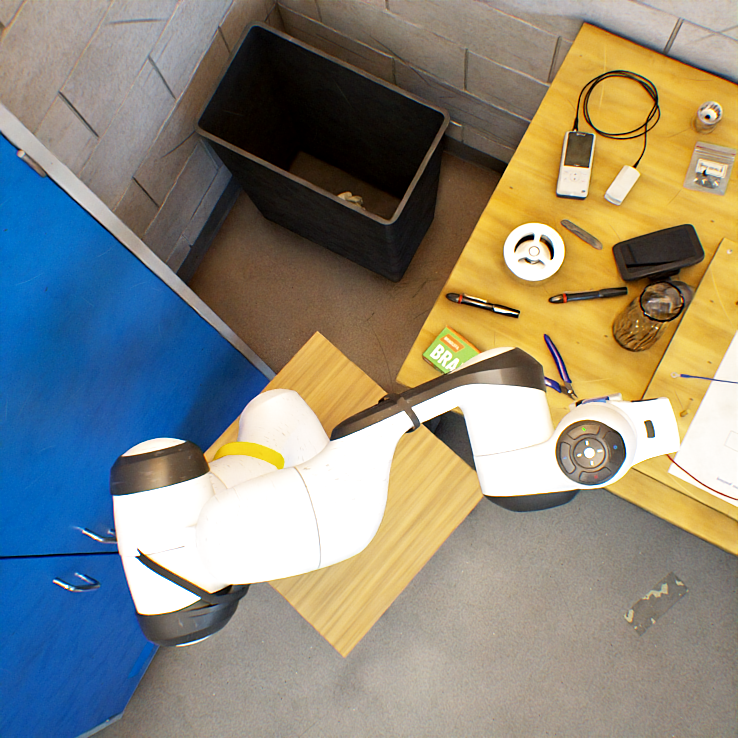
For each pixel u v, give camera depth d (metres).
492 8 1.970
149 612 1.008
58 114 1.800
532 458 1.032
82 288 1.160
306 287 2.713
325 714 2.490
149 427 1.604
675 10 1.700
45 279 1.073
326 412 1.702
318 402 1.707
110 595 1.857
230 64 2.180
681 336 1.692
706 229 1.744
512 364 1.058
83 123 1.901
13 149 0.915
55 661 1.747
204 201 2.591
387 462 1.010
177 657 2.543
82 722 2.118
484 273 1.757
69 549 1.538
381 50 2.387
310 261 2.727
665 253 1.696
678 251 1.690
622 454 1.000
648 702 2.444
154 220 2.364
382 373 2.650
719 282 1.706
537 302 1.740
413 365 1.733
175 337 1.517
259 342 2.692
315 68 2.240
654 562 2.505
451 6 2.038
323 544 0.966
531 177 1.786
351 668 2.507
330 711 2.491
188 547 0.991
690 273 1.731
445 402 1.045
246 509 0.952
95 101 1.892
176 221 2.484
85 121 1.897
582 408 1.054
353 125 2.427
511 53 2.091
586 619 2.490
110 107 1.950
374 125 2.362
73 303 1.157
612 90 1.807
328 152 2.688
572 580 2.510
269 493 0.964
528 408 1.057
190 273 2.732
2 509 1.252
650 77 1.806
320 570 1.650
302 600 1.643
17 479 1.248
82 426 1.352
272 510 0.953
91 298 1.193
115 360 1.347
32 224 1.000
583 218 1.764
